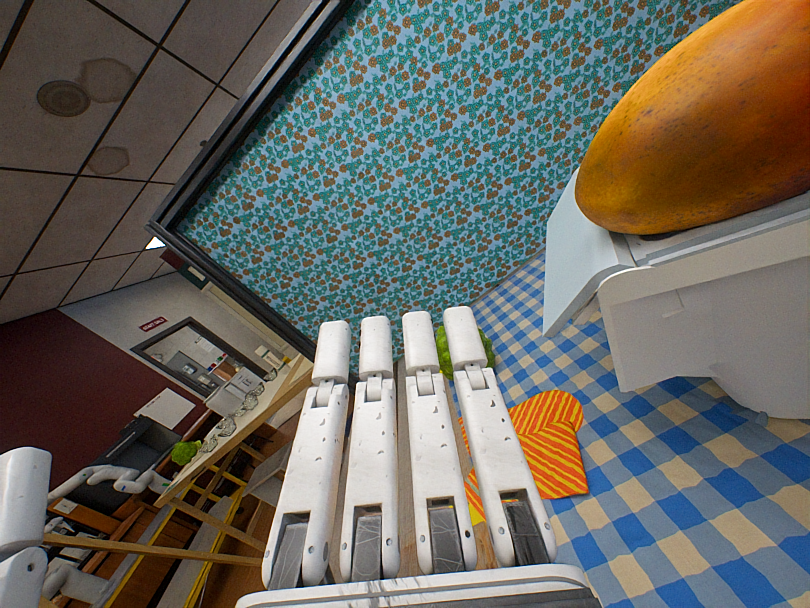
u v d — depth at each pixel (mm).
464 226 750
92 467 2009
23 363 2533
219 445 1395
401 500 483
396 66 603
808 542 198
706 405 291
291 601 52
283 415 3982
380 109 634
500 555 62
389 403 91
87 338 3045
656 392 332
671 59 147
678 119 137
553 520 311
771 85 114
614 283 191
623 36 597
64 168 1882
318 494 72
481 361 102
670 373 239
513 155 683
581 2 571
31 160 1692
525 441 398
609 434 334
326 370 103
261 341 5151
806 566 193
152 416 3037
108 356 3089
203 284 2763
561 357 467
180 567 1888
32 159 1692
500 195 721
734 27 125
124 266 3360
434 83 618
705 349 219
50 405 2494
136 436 2494
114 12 1441
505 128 659
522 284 722
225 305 2853
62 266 2584
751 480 236
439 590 51
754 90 117
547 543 60
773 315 184
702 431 279
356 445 81
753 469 239
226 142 616
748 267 154
